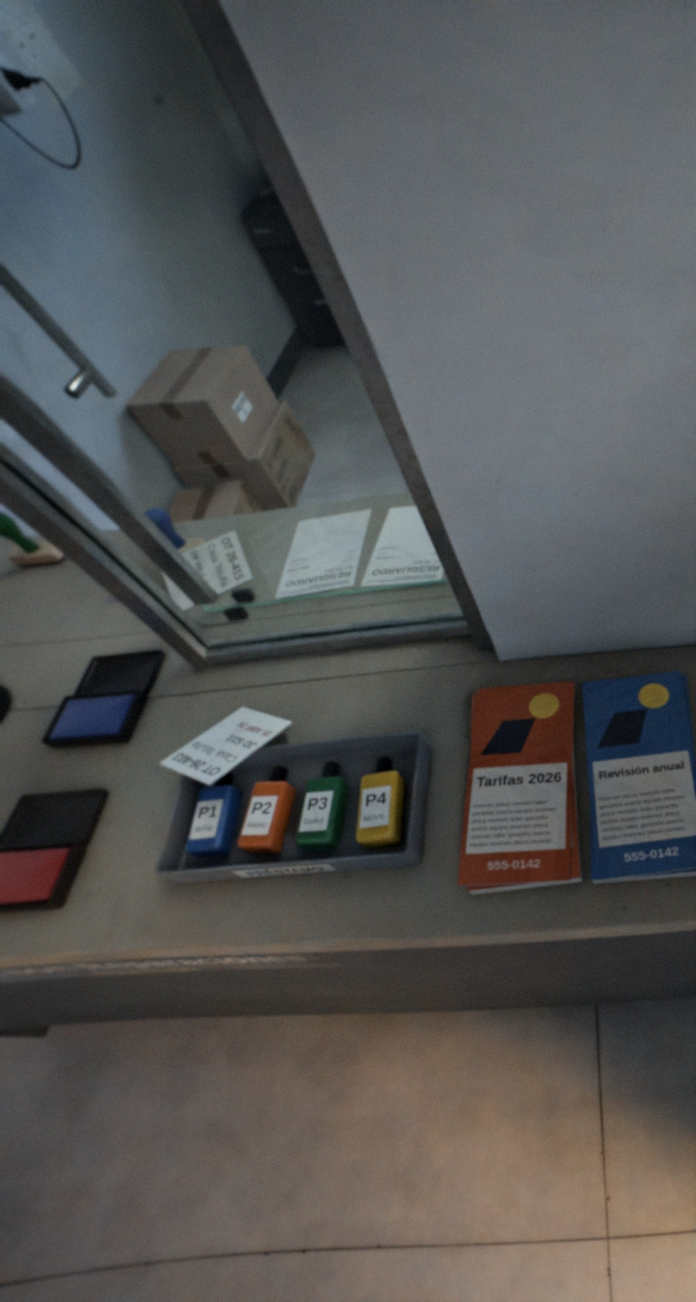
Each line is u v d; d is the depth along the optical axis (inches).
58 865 20.50
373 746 23.06
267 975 32.59
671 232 12.51
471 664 25.55
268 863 20.08
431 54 9.84
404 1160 46.69
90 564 19.97
